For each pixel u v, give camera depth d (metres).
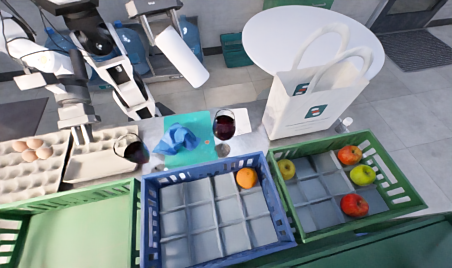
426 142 1.718
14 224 0.586
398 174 0.569
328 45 1.230
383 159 0.609
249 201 0.621
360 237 0.468
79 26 0.701
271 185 0.538
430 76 2.206
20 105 1.846
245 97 1.970
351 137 0.662
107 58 1.754
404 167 1.582
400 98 2.007
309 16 1.427
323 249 0.441
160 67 2.046
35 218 0.584
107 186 0.529
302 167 0.689
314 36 0.504
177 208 0.593
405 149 1.675
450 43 2.579
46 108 1.841
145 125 0.793
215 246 0.551
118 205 0.609
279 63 1.122
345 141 0.690
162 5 0.385
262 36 1.271
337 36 1.289
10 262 0.512
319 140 0.619
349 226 0.483
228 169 0.649
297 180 0.651
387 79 2.163
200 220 0.588
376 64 1.135
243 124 0.800
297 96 0.540
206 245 0.552
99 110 1.840
